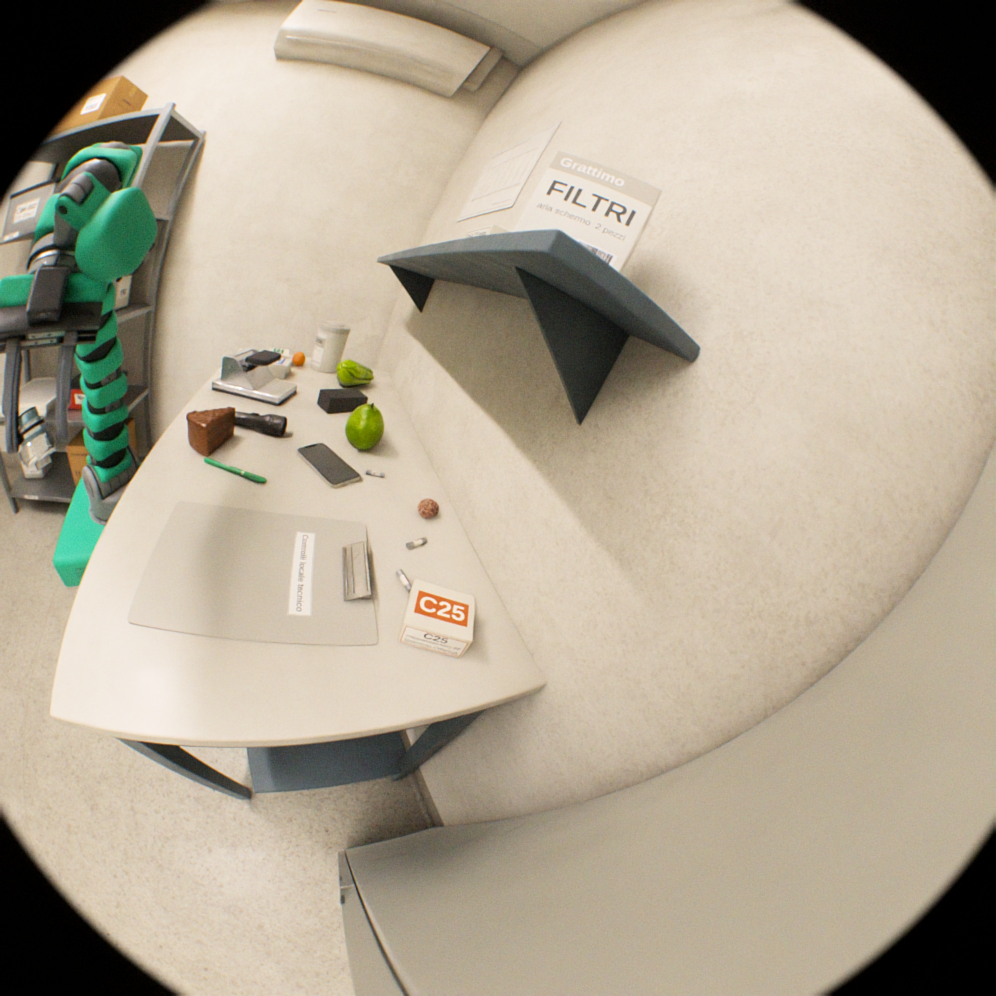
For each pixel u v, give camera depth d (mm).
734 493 245
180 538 317
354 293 1263
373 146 792
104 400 301
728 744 182
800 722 115
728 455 251
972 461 65
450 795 649
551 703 408
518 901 91
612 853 113
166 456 401
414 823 716
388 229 1118
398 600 433
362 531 503
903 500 121
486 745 529
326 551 438
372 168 873
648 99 235
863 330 133
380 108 651
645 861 86
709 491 266
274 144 582
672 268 283
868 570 143
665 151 250
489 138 751
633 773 285
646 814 149
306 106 502
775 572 210
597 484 377
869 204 78
